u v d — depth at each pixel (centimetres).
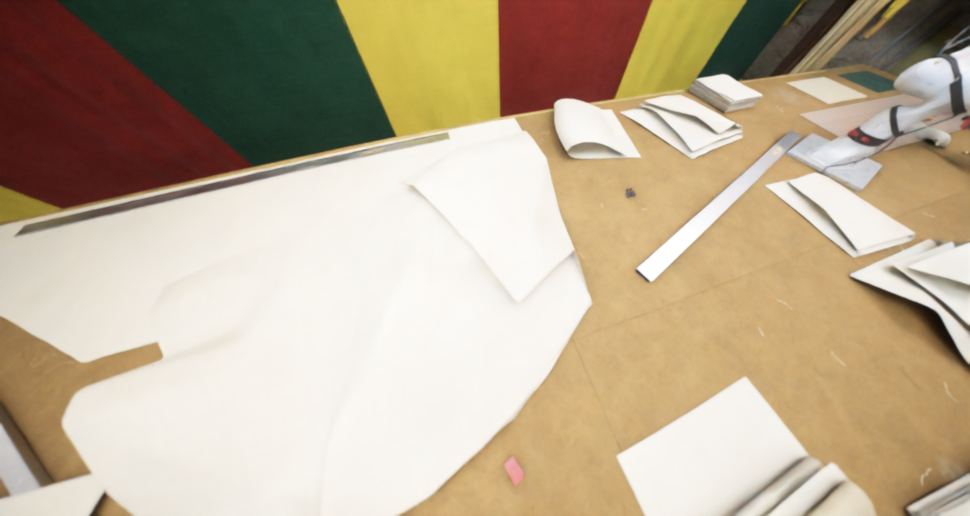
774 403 53.9
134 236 82.7
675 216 85.8
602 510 44.8
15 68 106.9
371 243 69.5
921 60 201.6
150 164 160.6
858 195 92.0
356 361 51.7
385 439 43.2
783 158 105.0
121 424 40.4
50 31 102.4
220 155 170.9
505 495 46.2
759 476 46.7
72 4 98.2
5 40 99.2
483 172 75.3
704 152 105.0
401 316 53.2
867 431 50.4
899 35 204.4
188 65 127.4
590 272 73.6
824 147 98.6
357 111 178.4
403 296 55.5
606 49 195.5
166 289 68.9
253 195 93.6
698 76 247.1
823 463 47.7
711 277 72.2
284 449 45.5
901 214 86.3
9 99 114.6
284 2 120.5
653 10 179.1
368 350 50.3
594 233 81.7
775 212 86.8
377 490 39.7
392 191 92.4
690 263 75.0
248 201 91.8
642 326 64.4
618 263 75.2
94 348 61.0
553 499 45.8
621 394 55.7
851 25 178.7
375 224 74.4
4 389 55.4
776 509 41.5
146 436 40.7
